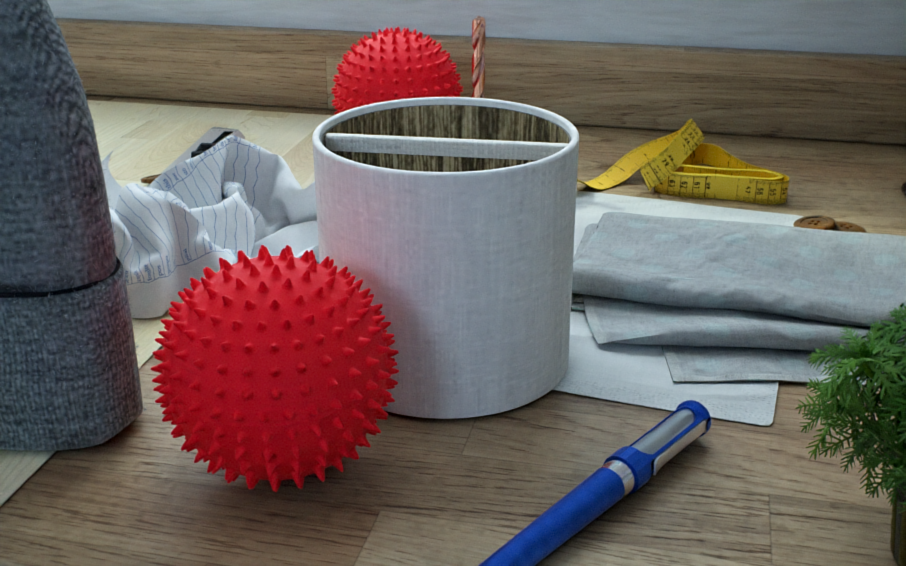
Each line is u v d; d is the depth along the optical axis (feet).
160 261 1.771
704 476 1.387
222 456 1.266
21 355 1.356
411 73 2.354
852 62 2.554
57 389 1.384
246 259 1.283
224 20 2.937
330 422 1.248
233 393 1.215
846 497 1.345
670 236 1.939
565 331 1.572
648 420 1.508
